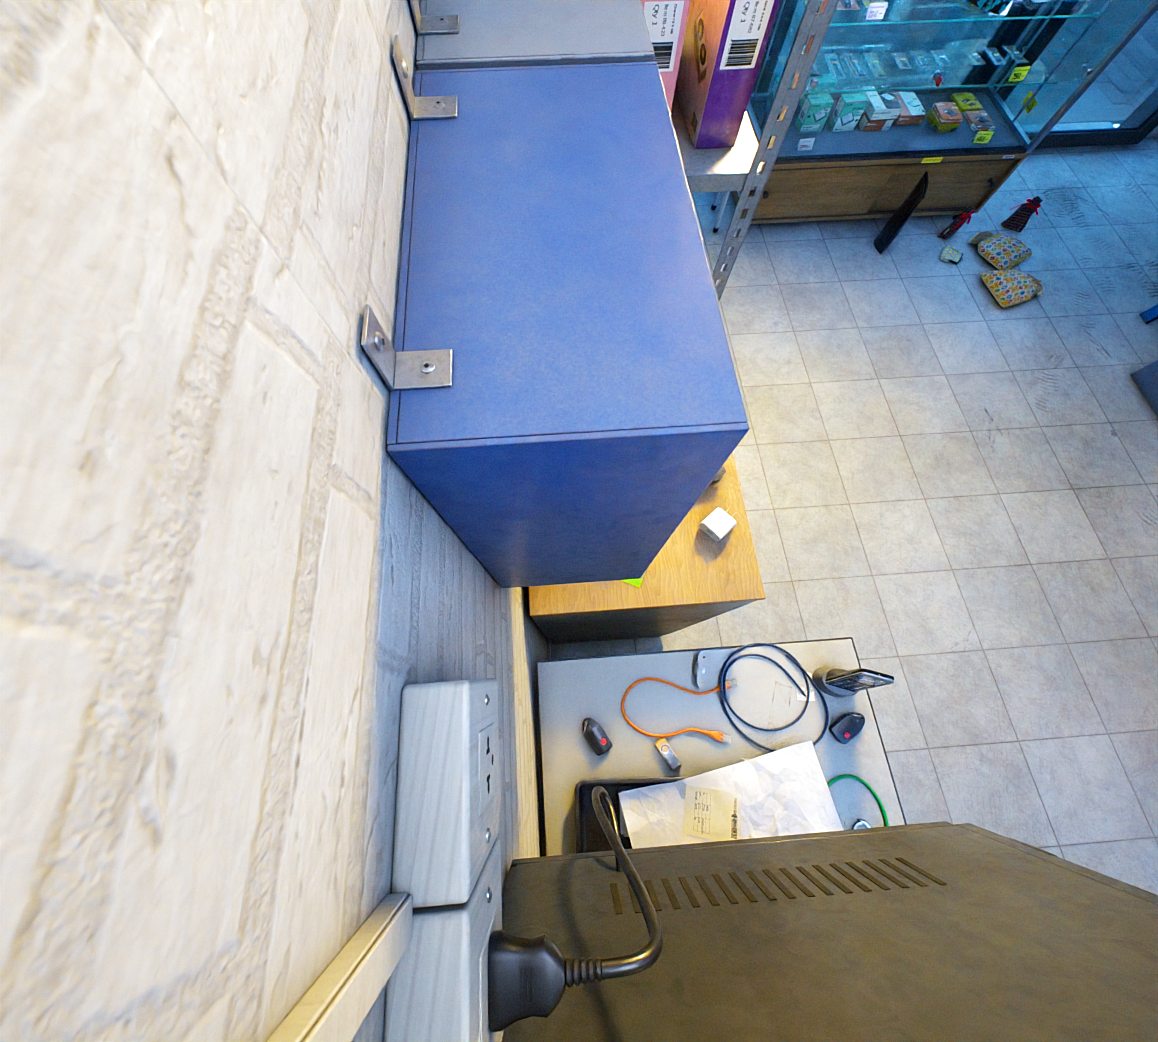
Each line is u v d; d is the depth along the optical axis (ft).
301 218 0.478
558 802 2.515
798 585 5.461
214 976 0.297
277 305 0.424
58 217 0.236
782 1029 0.708
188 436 0.309
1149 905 0.952
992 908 0.983
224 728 0.322
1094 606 5.381
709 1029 0.718
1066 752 4.825
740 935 0.956
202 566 0.313
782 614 5.337
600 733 2.599
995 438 6.198
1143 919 0.908
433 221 0.819
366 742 0.537
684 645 5.207
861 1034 0.687
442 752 0.623
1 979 0.191
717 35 2.049
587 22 1.057
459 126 0.917
